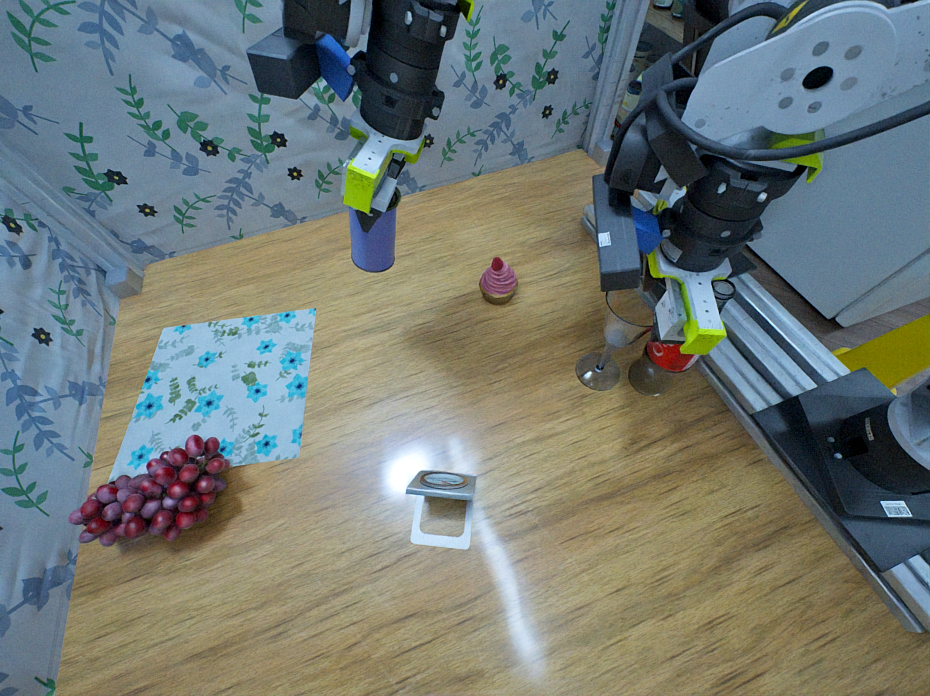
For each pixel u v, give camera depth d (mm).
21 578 387
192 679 383
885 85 181
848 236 1273
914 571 375
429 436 507
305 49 263
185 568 436
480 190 779
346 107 608
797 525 433
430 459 491
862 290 1283
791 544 423
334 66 286
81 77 475
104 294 630
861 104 187
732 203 248
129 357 596
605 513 448
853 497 390
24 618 378
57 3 421
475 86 652
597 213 316
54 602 409
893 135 1092
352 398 542
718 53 243
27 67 452
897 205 1131
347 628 400
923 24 162
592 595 406
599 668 374
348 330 605
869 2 166
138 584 430
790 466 452
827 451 416
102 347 589
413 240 709
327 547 442
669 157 245
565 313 605
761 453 477
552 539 436
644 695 363
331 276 669
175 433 524
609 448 489
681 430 497
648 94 245
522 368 556
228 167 619
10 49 436
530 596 408
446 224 728
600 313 602
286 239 725
